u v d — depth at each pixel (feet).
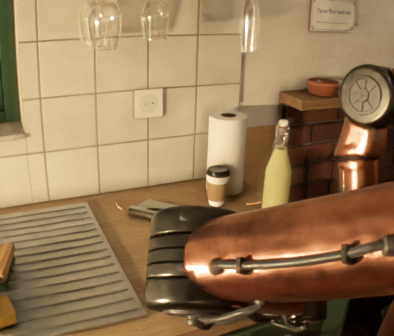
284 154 3.718
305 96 4.671
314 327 3.230
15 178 3.944
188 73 4.319
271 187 3.783
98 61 3.915
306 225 0.980
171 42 4.139
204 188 4.560
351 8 4.866
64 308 2.716
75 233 3.602
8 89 4.022
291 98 4.666
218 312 1.218
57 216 3.835
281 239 1.013
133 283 3.069
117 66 4.004
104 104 4.074
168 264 1.227
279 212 1.062
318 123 5.149
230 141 4.209
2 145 3.796
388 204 0.862
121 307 2.784
